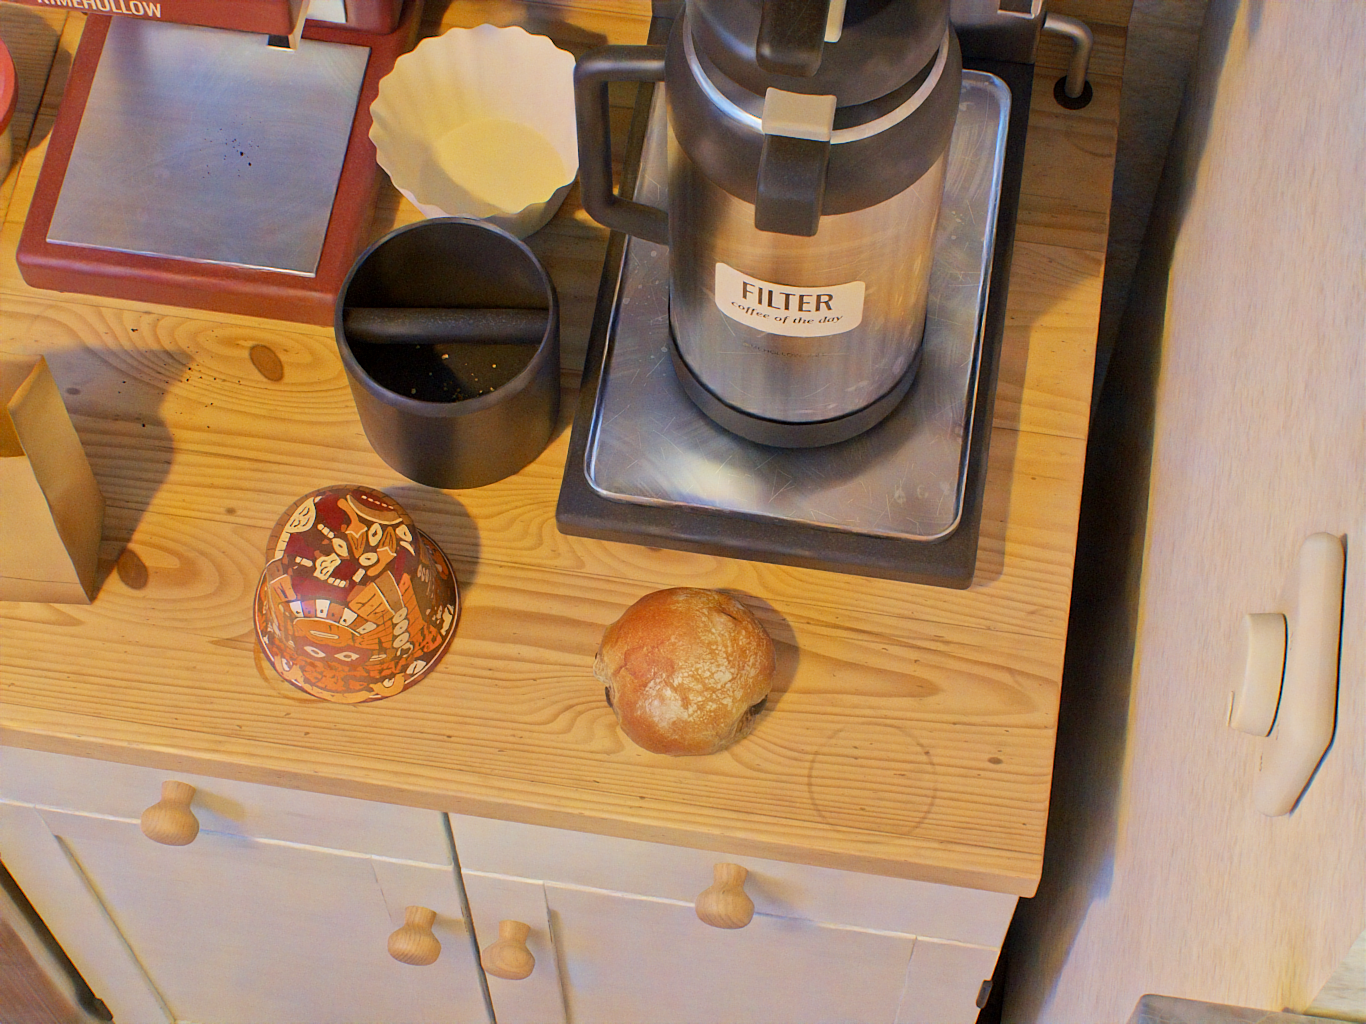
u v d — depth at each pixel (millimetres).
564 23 1830
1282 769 996
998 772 1604
